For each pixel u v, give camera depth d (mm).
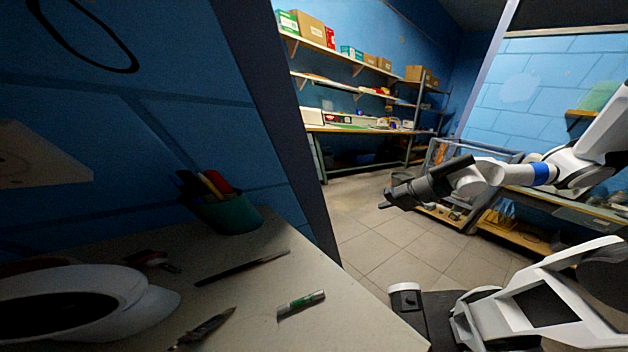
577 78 1044
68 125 184
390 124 2598
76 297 135
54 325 133
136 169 234
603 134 285
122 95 195
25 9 143
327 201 1807
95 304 143
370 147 3040
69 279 127
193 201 242
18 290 113
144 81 199
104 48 173
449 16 2537
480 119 1469
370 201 1947
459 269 1251
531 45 1080
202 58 217
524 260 1449
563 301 304
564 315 301
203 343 169
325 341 185
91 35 166
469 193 356
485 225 1527
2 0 136
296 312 205
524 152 1353
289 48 1540
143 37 183
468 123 1542
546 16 2212
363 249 1281
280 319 196
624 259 220
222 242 278
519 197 1168
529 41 1075
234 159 302
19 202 191
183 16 192
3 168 157
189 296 203
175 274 223
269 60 264
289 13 1324
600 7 1921
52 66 162
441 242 1493
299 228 515
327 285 241
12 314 121
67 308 135
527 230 1562
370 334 197
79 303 137
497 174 377
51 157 170
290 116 329
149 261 212
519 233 1481
